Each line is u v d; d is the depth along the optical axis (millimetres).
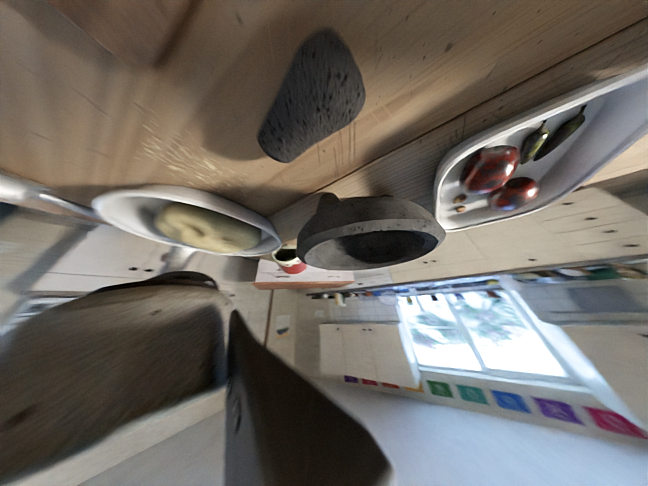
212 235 232
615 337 1055
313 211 278
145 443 1254
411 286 2020
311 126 112
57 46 95
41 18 86
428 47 105
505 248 1374
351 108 104
